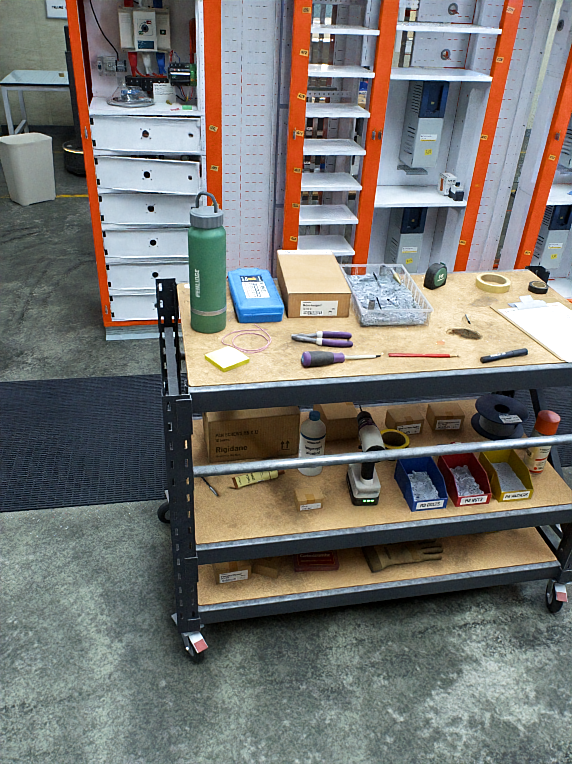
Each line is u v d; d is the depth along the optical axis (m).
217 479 1.907
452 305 1.832
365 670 1.897
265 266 3.852
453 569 1.979
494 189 3.859
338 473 1.955
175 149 2.993
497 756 1.704
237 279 1.800
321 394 1.476
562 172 3.652
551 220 3.745
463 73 3.180
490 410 2.145
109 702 1.781
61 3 6.774
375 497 1.827
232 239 3.722
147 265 3.312
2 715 1.737
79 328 3.572
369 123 3.129
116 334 3.504
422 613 2.076
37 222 4.962
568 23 3.263
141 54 3.072
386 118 3.452
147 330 3.526
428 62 3.336
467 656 1.952
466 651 1.966
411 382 1.507
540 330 1.714
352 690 1.843
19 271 4.179
